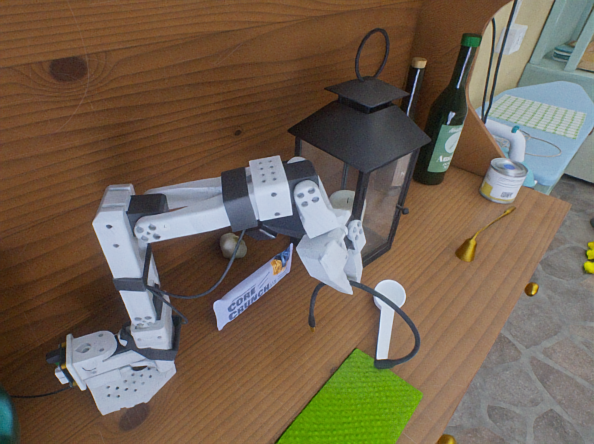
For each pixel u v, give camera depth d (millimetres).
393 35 773
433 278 612
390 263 635
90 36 365
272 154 658
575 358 1546
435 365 488
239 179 317
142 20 394
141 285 330
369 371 470
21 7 317
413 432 421
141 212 304
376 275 611
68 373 402
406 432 421
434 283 603
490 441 1276
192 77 469
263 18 508
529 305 1760
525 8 1393
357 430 414
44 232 420
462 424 1318
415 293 585
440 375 478
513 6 664
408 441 414
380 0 685
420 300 574
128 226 304
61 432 405
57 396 435
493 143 828
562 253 2065
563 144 1139
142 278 329
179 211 302
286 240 669
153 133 465
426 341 517
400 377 473
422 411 440
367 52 731
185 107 482
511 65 1614
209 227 309
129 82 414
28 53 335
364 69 751
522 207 787
